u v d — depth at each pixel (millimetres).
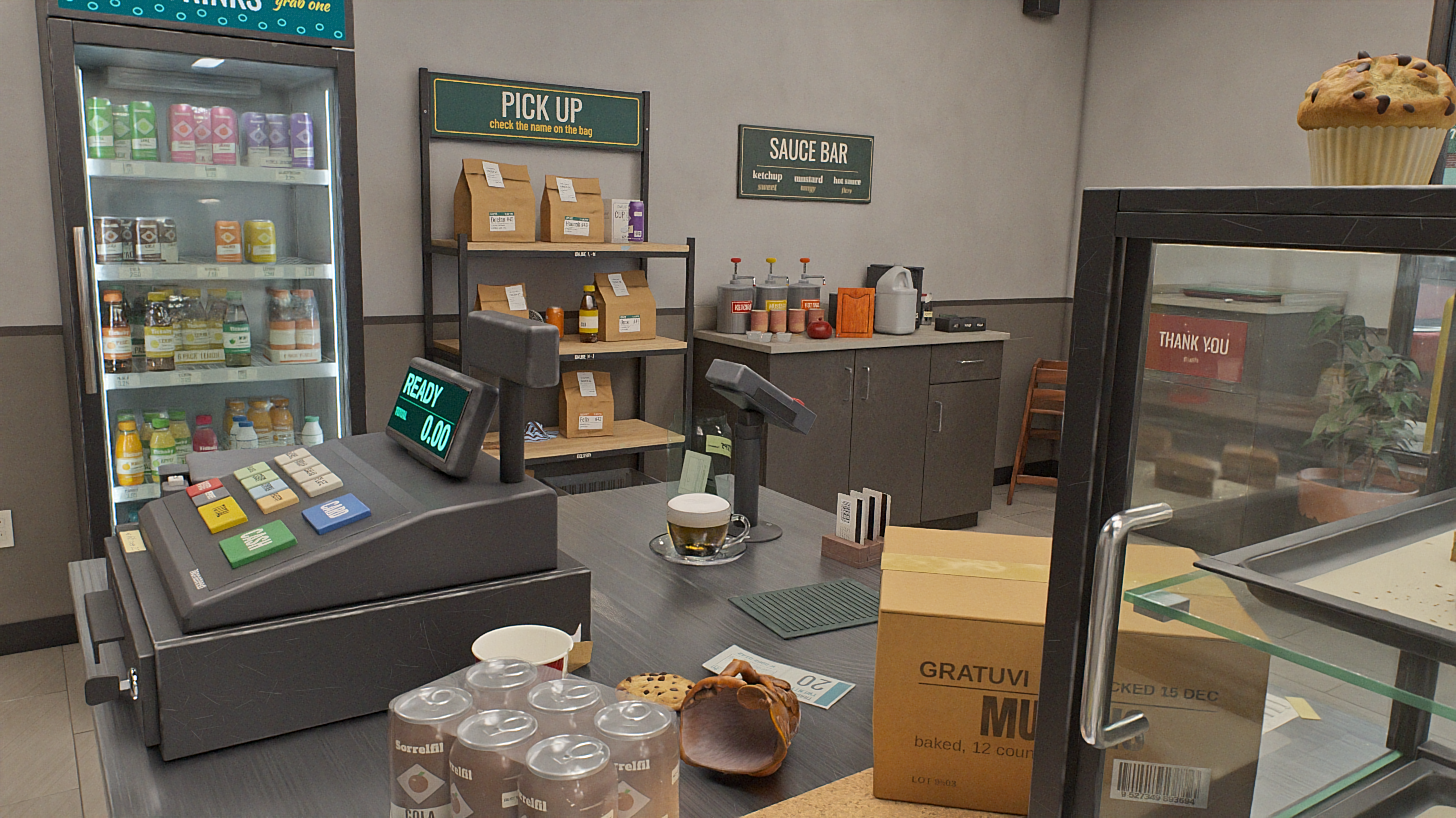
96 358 2617
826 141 4648
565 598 1101
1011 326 5548
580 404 3911
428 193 3679
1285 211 444
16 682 3054
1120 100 5386
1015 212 5421
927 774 867
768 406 1557
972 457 4731
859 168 4778
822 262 4767
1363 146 512
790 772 927
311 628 957
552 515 1094
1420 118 498
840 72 4647
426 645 1023
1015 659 835
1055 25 5359
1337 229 427
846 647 1200
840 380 4217
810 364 4116
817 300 4538
